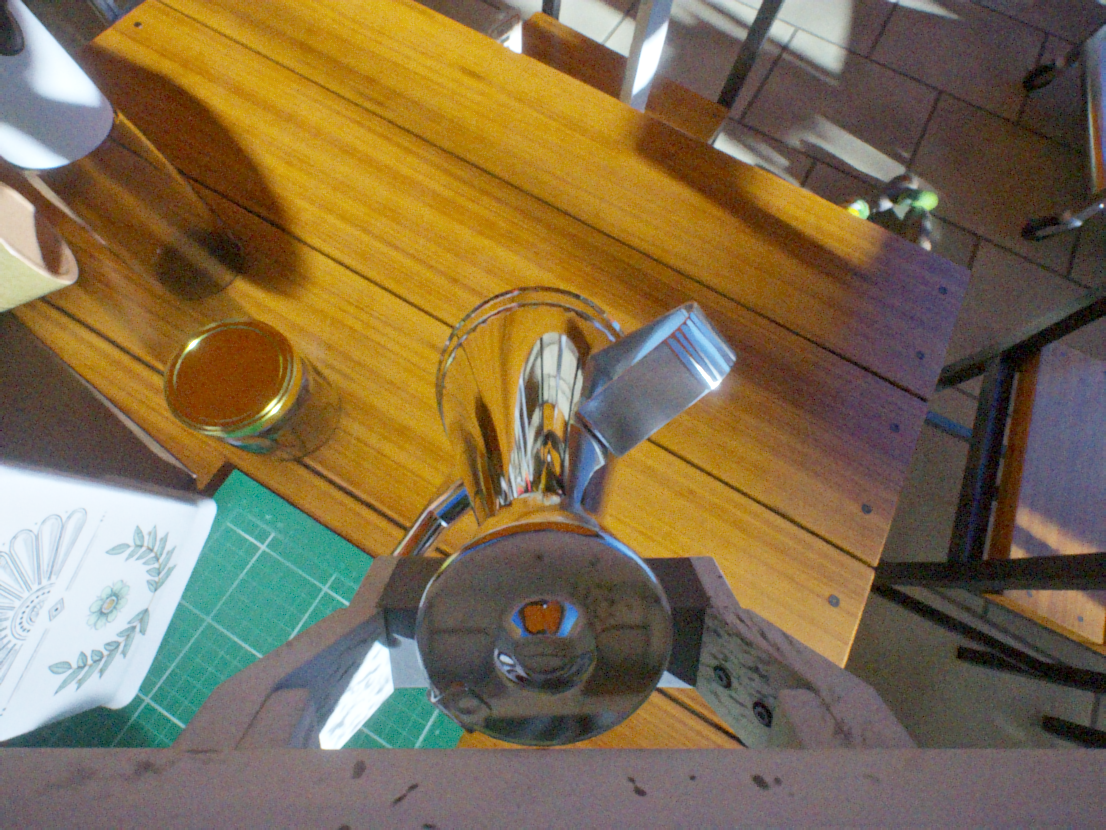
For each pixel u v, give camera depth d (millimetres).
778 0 690
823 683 65
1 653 199
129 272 370
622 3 1569
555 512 75
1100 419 681
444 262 389
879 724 60
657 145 441
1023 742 949
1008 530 628
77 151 248
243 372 262
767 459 352
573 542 67
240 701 63
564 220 409
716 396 366
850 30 1591
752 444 355
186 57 443
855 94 1497
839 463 354
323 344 360
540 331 185
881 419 367
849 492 348
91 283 365
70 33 1392
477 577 68
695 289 395
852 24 1601
